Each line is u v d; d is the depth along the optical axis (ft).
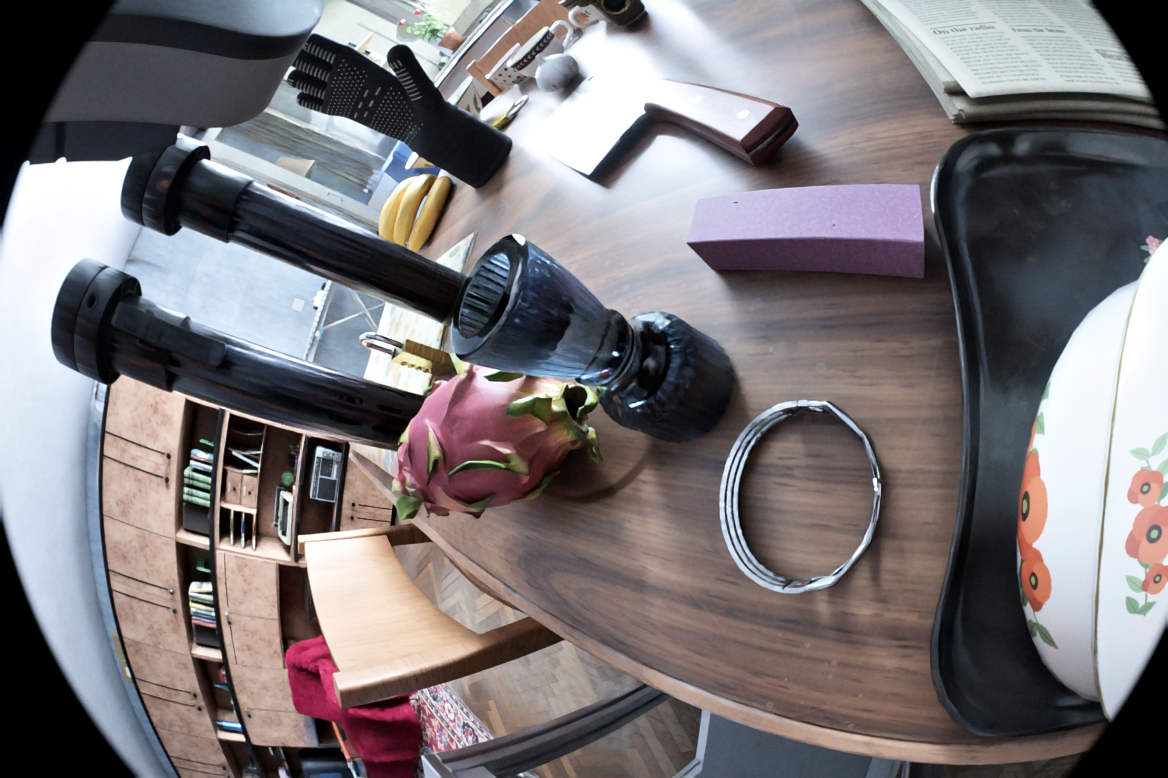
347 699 0.531
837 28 0.461
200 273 4.908
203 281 4.993
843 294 0.409
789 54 0.541
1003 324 0.247
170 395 3.788
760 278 0.499
